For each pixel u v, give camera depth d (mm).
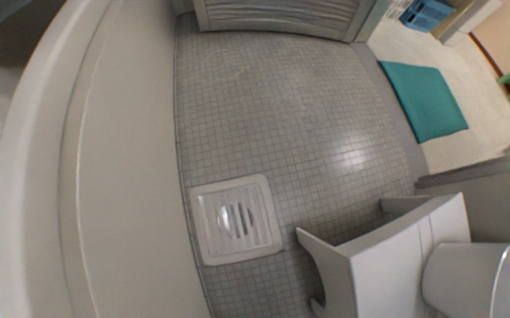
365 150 558
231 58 638
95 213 165
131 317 155
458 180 338
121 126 257
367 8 481
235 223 498
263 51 652
